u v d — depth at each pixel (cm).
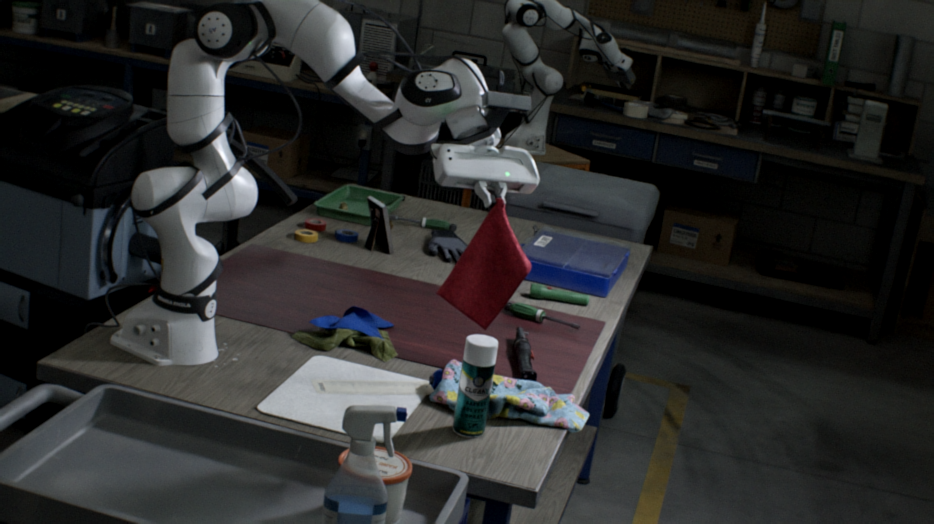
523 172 228.4
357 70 239.1
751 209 654.9
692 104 645.6
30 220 360.1
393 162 623.6
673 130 579.3
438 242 348.0
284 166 651.5
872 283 628.7
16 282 367.2
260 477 211.1
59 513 183.1
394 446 226.6
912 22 610.1
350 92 237.7
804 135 612.0
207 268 244.9
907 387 533.3
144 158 365.1
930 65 612.9
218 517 196.1
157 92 681.5
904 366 559.9
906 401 516.4
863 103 567.2
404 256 338.7
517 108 221.4
